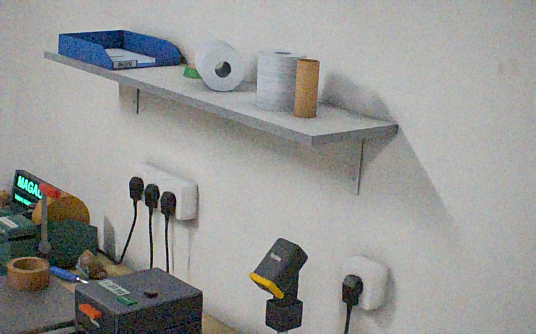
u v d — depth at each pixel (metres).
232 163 2.246
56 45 2.835
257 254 2.216
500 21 1.627
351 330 2.006
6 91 3.141
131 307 1.973
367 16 1.867
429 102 1.774
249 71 2.160
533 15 1.572
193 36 2.305
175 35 2.361
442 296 1.803
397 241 1.877
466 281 1.754
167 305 2.024
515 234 1.656
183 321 2.064
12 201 2.915
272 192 2.149
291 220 2.111
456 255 1.766
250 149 2.190
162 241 2.512
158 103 2.451
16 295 2.229
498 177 1.672
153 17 2.425
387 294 1.914
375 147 1.894
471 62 1.687
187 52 2.331
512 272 1.670
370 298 1.889
